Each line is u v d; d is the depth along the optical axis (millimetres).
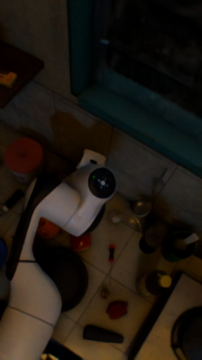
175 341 882
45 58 706
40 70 764
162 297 1023
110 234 1099
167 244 988
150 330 899
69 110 844
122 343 956
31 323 523
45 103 891
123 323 982
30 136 1202
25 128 1160
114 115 718
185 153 692
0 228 1078
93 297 1010
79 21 549
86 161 791
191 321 836
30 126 1113
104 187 654
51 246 1067
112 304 995
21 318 524
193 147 700
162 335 890
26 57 717
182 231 995
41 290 560
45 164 1187
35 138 1187
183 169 756
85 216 669
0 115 1204
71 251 1066
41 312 539
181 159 699
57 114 907
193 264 1075
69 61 678
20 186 1145
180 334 852
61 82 757
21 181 1127
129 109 728
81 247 1028
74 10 531
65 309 939
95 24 584
